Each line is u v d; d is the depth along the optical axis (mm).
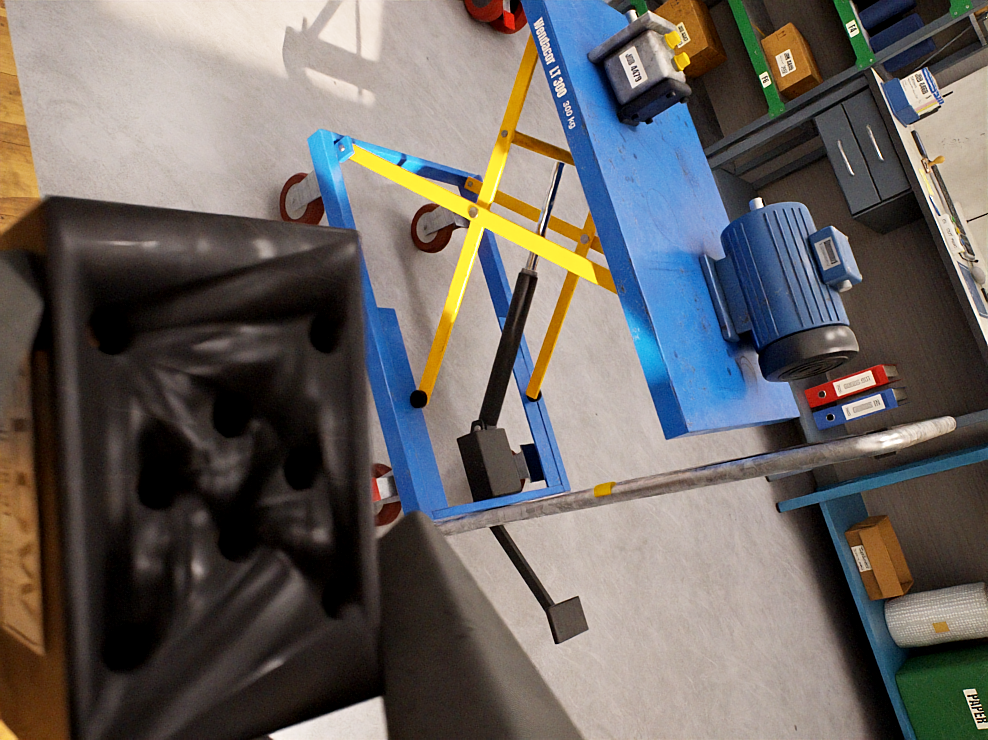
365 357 131
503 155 1457
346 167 2014
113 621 103
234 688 113
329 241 127
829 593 3451
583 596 2142
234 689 113
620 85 1366
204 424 112
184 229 112
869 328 3657
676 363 1227
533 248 1403
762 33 3636
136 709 104
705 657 2503
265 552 117
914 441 1115
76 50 1533
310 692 121
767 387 1491
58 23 1524
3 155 431
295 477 131
